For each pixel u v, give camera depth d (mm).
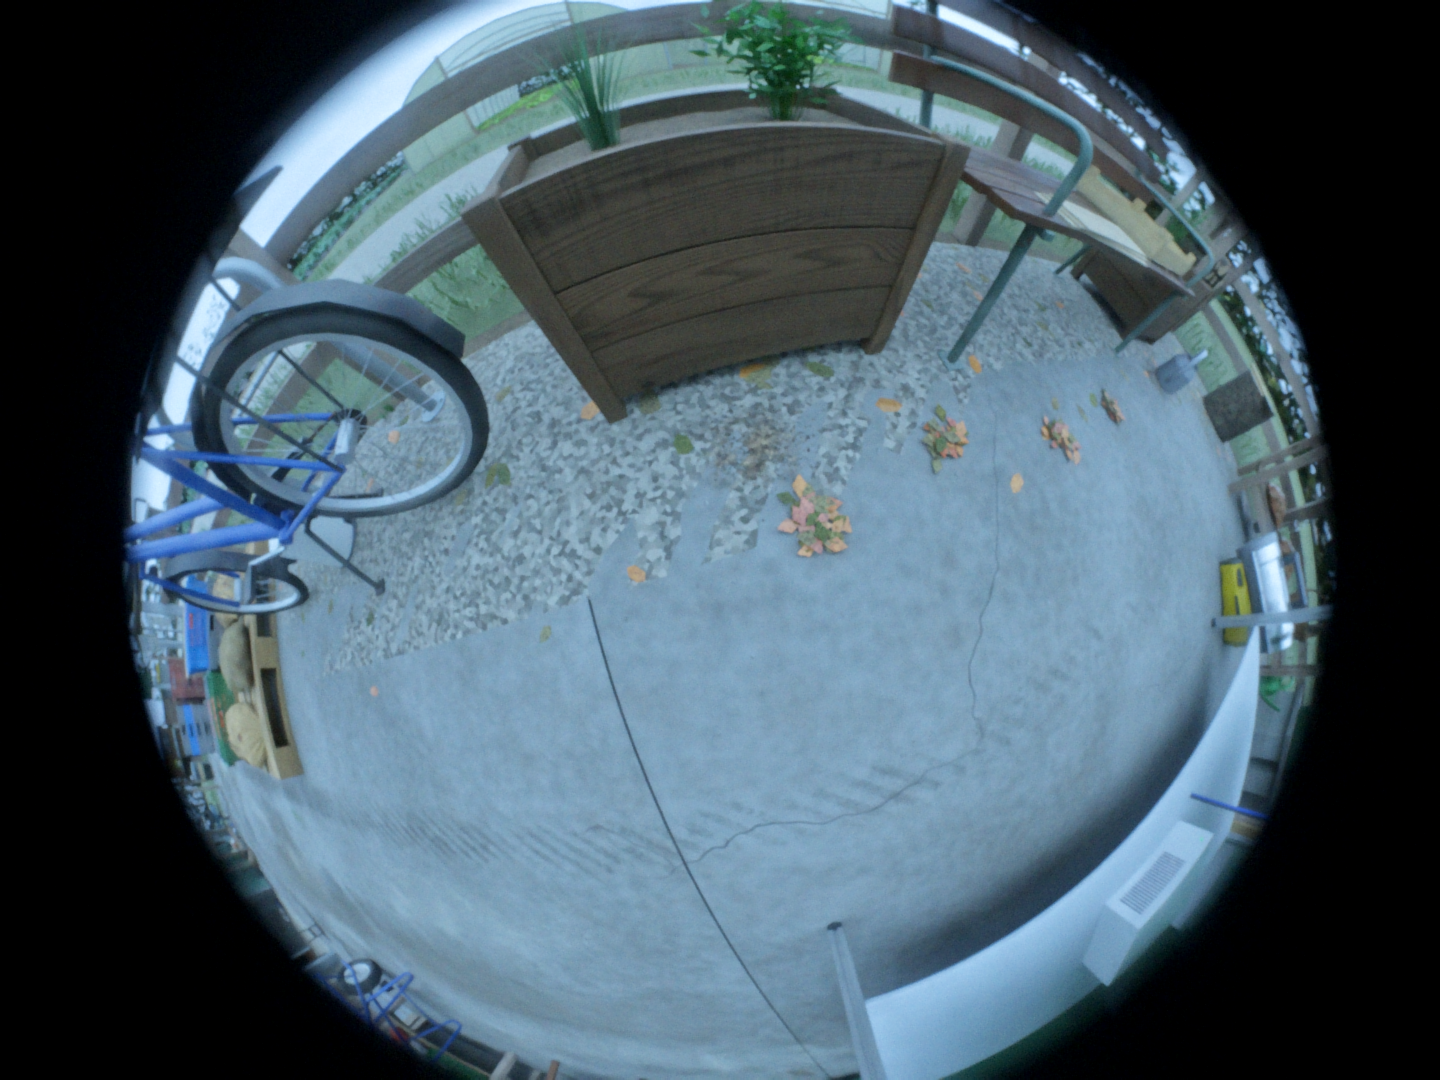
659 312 440
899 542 595
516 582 621
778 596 590
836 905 450
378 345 261
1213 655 413
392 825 500
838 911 445
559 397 699
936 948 375
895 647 560
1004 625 549
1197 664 428
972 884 422
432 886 455
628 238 302
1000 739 502
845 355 678
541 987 367
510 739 559
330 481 344
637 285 378
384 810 510
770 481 630
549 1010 327
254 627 524
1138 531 551
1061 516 580
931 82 174
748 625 584
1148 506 560
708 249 351
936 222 322
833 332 586
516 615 609
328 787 514
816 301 493
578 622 600
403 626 618
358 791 520
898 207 305
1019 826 445
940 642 555
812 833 497
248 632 512
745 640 579
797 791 519
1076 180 139
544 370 721
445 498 673
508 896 466
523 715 569
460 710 574
